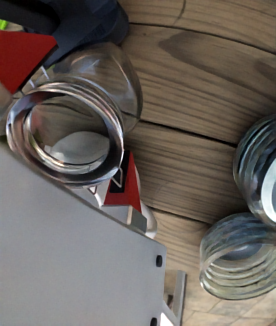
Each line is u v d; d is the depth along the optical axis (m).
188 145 0.202
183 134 0.199
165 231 0.251
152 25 0.172
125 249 0.051
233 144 0.197
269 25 0.133
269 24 0.132
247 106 0.171
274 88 0.155
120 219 0.087
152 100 0.198
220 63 0.164
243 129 0.180
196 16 0.153
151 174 0.227
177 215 0.241
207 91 0.178
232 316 1.535
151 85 0.192
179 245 0.254
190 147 0.202
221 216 0.221
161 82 0.188
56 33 0.162
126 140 0.220
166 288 1.578
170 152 0.210
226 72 0.165
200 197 0.220
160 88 0.190
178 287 0.706
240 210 0.210
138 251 0.059
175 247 0.257
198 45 0.163
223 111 0.180
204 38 0.159
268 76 0.153
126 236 0.052
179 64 0.176
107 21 0.146
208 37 0.157
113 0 0.128
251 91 0.164
